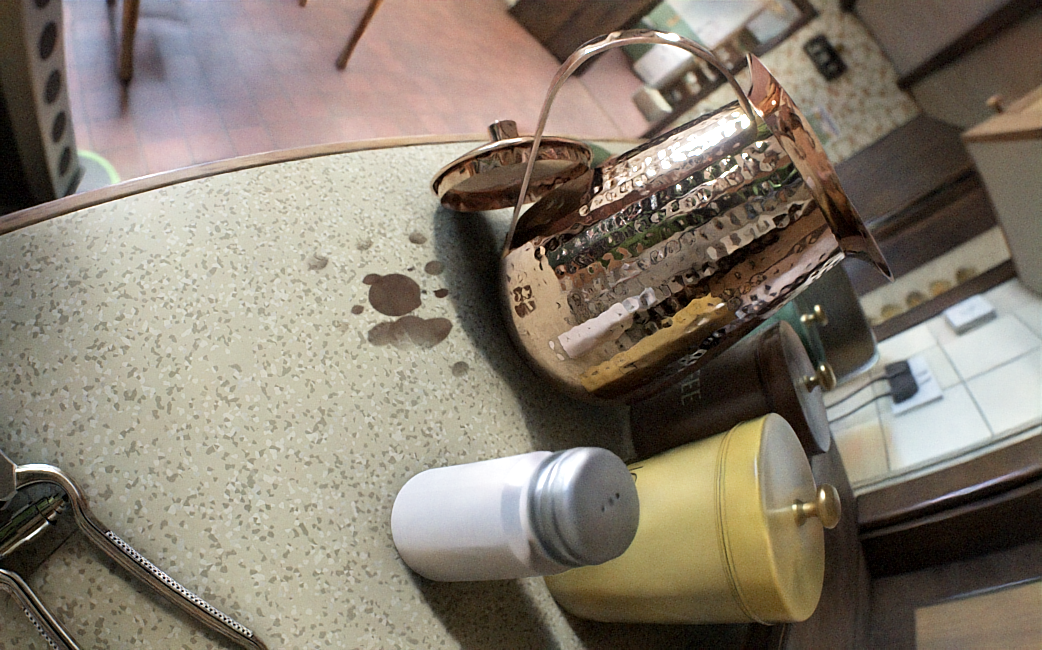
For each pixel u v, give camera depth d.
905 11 1.344
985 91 1.096
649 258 0.191
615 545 0.119
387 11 2.082
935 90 1.598
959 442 0.355
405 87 1.854
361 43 1.793
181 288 0.163
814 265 0.169
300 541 0.156
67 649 0.074
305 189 0.228
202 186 0.185
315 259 0.216
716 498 0.157
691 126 0.188
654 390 0.242
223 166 0.197
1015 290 0.456
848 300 0.396
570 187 0.235
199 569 0.125
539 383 0.285
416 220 0.275
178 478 0.134
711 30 5.133
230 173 0.199
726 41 4.957
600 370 0.227
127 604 0.101
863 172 1.566
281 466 0.165
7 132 0.371
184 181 0.179
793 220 0.157
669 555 0.164
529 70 2.921
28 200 0.499
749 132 0.160
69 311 0.123
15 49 0.280
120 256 0.146
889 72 2.001
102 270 0.138
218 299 0.173
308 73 1.488
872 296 1.419
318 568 0.156
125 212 0.152
